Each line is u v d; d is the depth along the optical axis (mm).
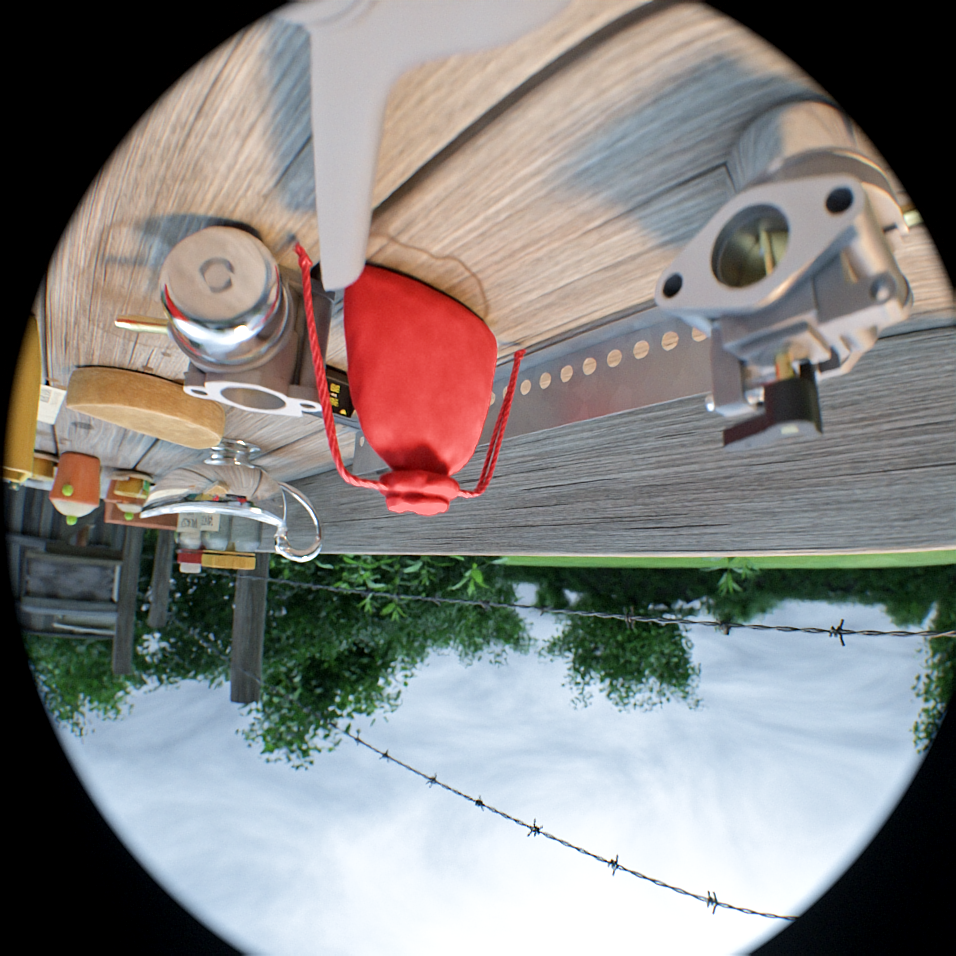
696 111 112
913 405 198
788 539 234
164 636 4845
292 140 125
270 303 158
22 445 189
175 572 4929
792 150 98
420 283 199
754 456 253
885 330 206
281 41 93
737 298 107
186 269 147
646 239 166
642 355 259
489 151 131
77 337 239
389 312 181
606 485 318
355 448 428
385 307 180
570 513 336
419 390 185
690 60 97
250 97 109
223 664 5308
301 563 7130
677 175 135
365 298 178
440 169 140
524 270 189
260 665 1494
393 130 124
